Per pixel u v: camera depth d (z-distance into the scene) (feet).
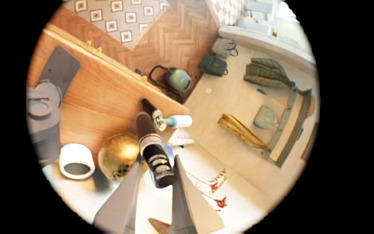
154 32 3.179
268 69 3.359
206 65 5.020
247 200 1.650
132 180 0.193
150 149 0.250
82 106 0.613
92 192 0.630
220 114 4.825
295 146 2.156
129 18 2.391
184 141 2.975
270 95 3.556
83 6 1.342
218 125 4.714
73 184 0.540
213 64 4.963
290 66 3.013
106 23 2.058
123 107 0.879
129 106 0.918
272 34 8.290
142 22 2.712
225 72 5.286
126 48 2.880
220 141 4.404
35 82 0.280
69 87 0.491
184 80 4.236
